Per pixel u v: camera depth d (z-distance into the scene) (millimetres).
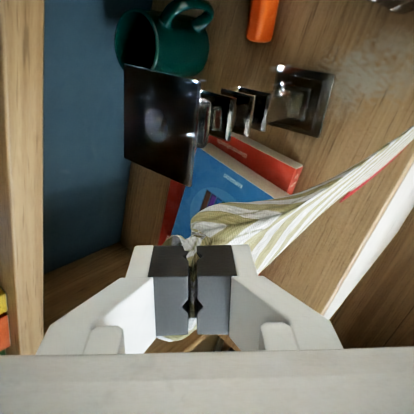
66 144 544
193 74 510
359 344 1397
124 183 682
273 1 404
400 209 690
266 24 410
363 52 378
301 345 65
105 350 63
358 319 1370
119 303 75
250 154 476
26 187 225
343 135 415
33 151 216
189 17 478
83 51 490
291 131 453
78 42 478
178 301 89
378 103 384
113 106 574
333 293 482
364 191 418
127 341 81
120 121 600
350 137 411
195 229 105
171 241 104
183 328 92
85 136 563
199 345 1628
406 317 1253
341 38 388
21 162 214
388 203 409
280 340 66
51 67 468
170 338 107
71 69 490
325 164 438
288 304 76
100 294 78
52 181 559
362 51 379
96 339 65
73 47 476
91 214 658
